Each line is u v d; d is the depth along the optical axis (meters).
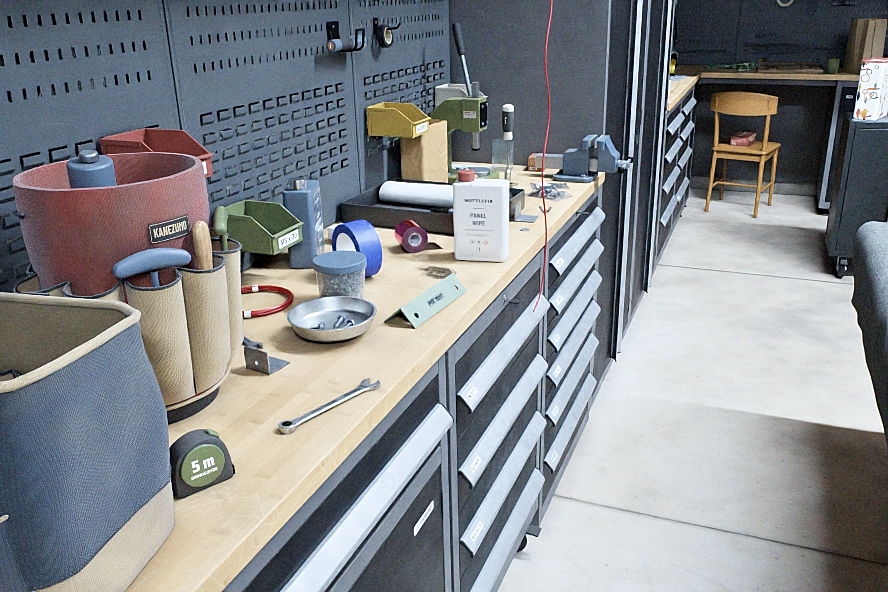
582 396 2.617
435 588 1.502
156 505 0.806
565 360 2.265
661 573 2.141
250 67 1.614
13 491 0.636
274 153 1.866
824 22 5.394
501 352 1.673
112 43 1.271
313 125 1.853
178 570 0.806
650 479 2.553
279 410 1.114
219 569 0.815
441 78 2.532
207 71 1.493
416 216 1.918
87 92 1.236
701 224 5.257
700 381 3.175
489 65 2.546
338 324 1.351
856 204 4.061
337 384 1.184
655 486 2.516
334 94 1.936
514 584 2.116
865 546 2.218
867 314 2.045
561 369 2.218
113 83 1.283
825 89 5.593
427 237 1.769
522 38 2.476
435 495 1.440
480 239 1.682
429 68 2.431
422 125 2.100
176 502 0.916
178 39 1.410
